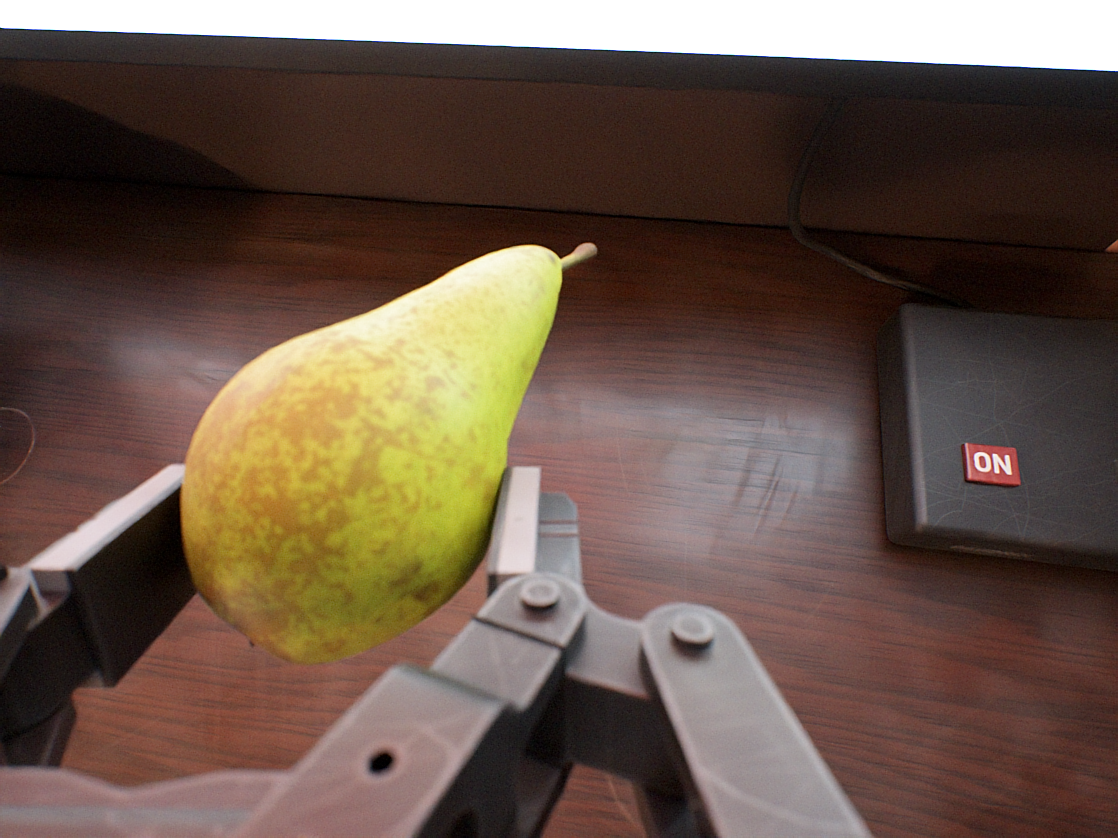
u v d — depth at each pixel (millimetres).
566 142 334
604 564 303
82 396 359
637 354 344
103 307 382
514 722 59
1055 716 265
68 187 422
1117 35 185
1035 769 259
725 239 368
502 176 366
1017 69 200
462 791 51
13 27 242
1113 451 271
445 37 219
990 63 199
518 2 203
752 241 366
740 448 320
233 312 374
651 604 294
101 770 284
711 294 355
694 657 68
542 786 74
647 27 204
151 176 415
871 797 259
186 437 345
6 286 394
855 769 264
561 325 354
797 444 318
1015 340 293
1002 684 271
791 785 53
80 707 295
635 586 298
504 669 66
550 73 227
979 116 283
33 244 405
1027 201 326
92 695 297
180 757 284
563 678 71
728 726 59
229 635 303
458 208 391
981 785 258
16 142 402
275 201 404
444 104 322
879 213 350
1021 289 342
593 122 319
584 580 301
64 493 337
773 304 350
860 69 208
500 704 56
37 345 375
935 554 294
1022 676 272
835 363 334
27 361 371
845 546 298
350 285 375
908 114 288
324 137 357
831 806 51
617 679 71
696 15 198
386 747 51
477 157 355
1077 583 284
